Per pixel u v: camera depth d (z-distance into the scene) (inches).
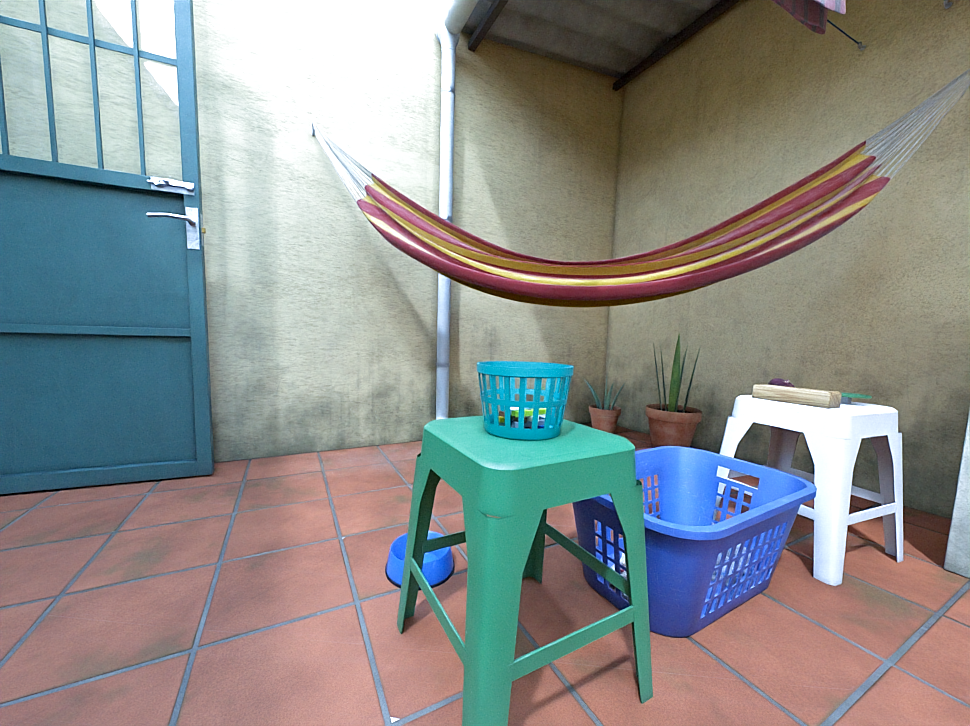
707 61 80.96
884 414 39.42
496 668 18.85
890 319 57.26
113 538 41.88
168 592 33.51
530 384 97.12
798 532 47.39
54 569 36.23
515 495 19.18
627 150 100.27
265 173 65.96
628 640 29.52
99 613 30.81
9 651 27.05
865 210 59.46
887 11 56.83
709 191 81.19
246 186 64.89
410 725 22.61
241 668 26.11
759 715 23.78
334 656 27.31
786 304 69.13
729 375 78.33
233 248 64.95
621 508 22.95
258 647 27.89
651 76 93.28
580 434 25.50
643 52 88.25
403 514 49.40
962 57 50.67
